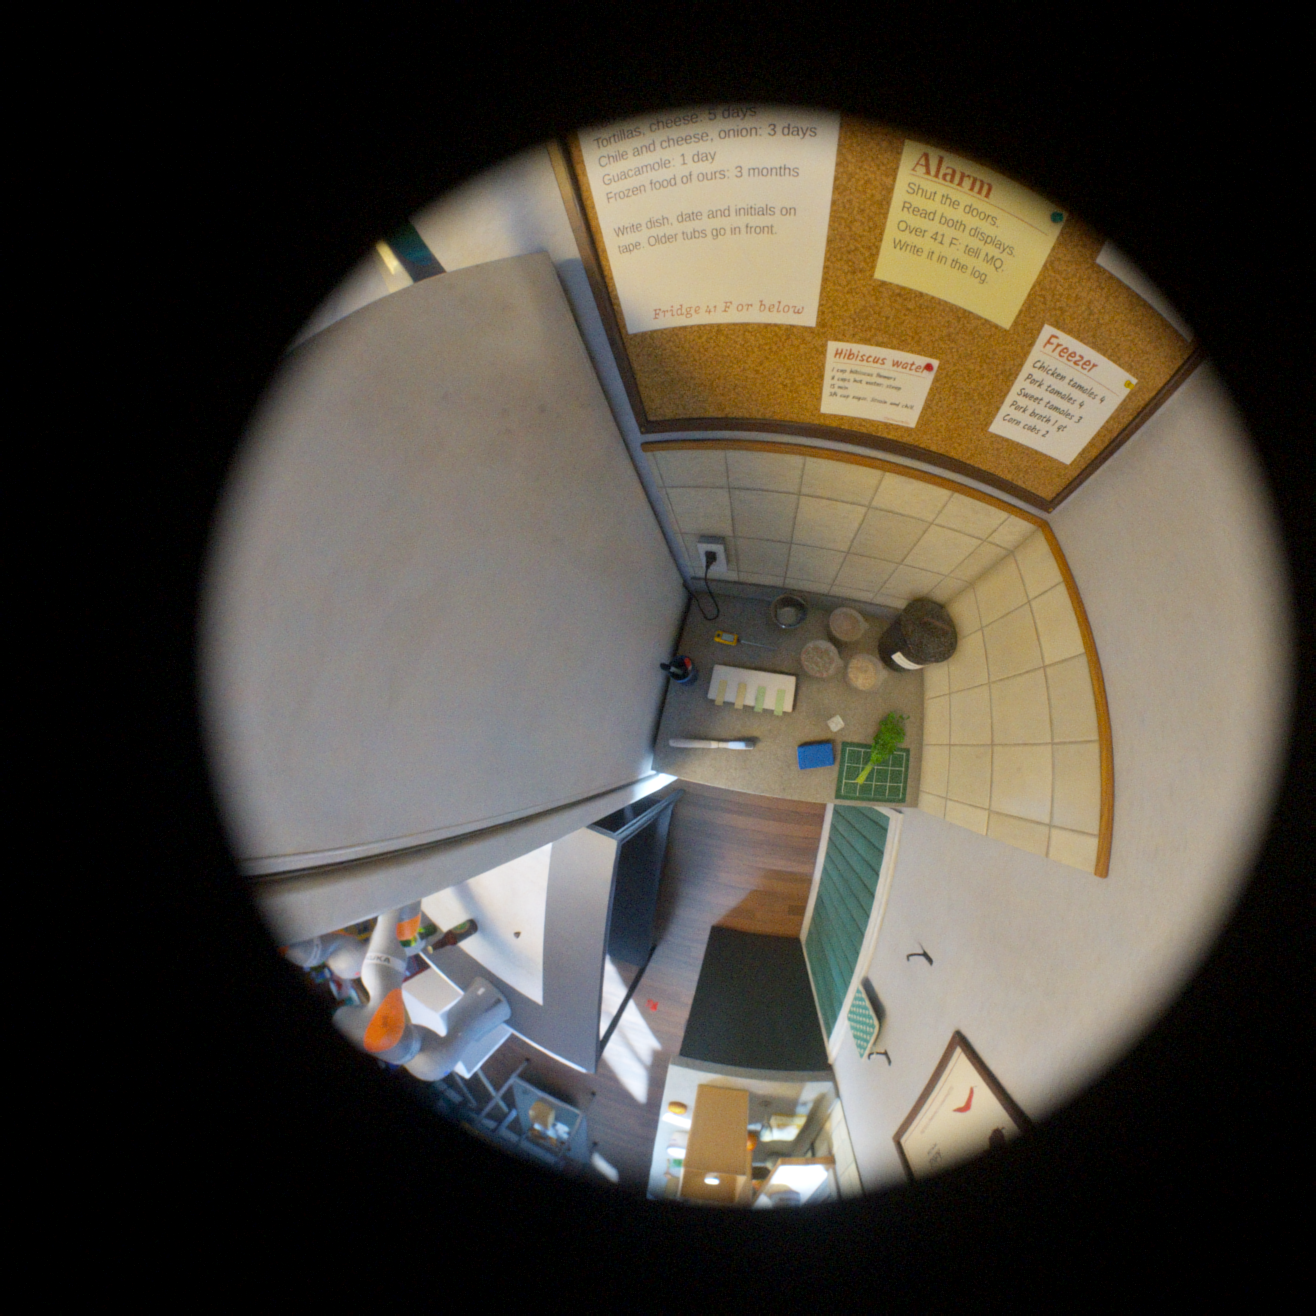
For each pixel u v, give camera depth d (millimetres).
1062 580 290
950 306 113
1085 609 248
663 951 1124
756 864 1337
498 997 370
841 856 1037
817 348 206
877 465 350
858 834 946
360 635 88
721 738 728
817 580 726
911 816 655
